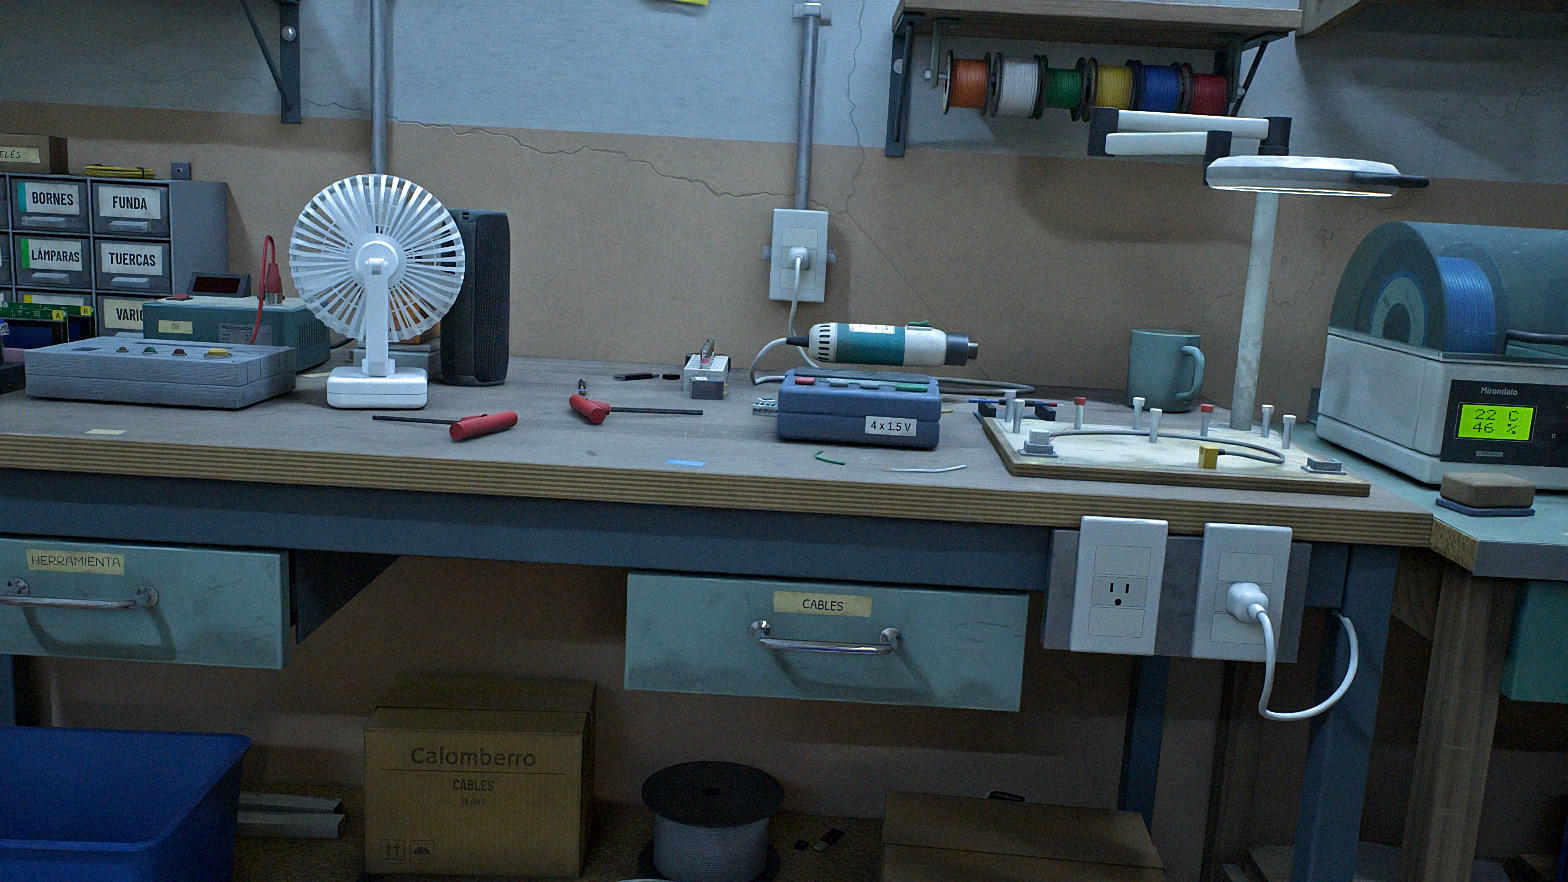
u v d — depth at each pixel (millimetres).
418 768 1550
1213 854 1751
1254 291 1341
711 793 1641
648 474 1054
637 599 1092
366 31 1631
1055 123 1638
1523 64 1615
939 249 1669
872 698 1105
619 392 1436
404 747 1544
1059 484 1078
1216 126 1305
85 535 1091
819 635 1095
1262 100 1629
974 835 1434
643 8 1621
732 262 1677
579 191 1663
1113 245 1665
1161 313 1679
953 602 1088
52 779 1532
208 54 1640
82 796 1536
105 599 1069
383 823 1561
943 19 1464
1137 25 1443
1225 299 1675
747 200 1662
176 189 1536
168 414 1171
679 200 1663
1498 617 1136
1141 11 1402
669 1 1619
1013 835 1439
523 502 1080
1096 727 1785
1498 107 1625
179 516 1087
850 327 1471
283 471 1059
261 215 1676
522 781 1561
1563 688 1129
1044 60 1468
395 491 1080
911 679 1101
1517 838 1804
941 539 1079
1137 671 1710
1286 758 1788
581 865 1599
